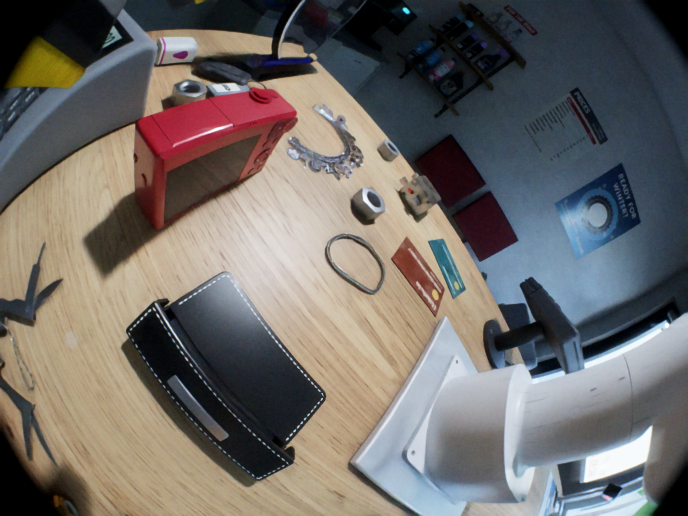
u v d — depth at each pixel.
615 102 0.703
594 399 0.090
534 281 0.336
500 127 1.344
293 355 0.146
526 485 0.118
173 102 0.147
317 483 0.111
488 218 1.628
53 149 0.055
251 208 0.170
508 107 1.241
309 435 0.127
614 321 1.203
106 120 0.089
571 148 1.103
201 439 0.088
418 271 0.276
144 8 0.345
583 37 0.585
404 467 0.144
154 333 0.082
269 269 0.161
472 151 1.539
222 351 0.109
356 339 0.183
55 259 0.062
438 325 0.256
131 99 0.097
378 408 0.167
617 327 1.135
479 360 0.296
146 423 0.072
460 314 0.306
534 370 1.675
